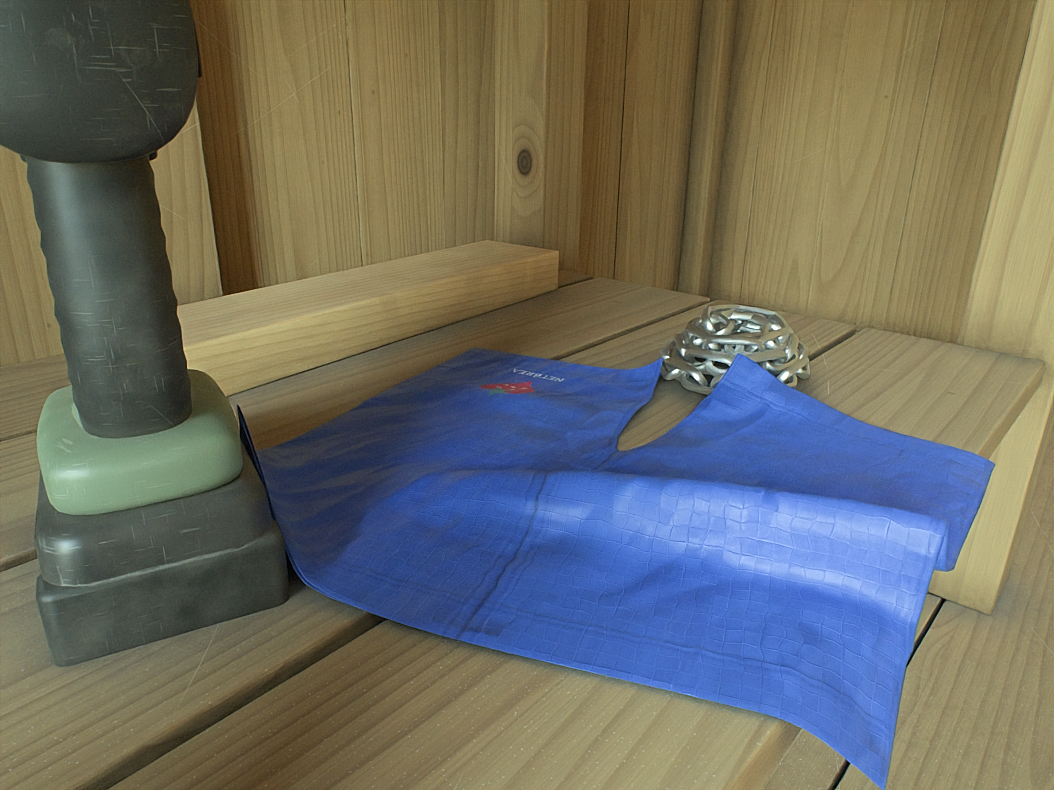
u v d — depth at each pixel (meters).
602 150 1.063
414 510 0.339
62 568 0.241
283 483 0.358
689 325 0.496
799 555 0.292
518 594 0.284
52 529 0.242
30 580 0.292
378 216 0.800
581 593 0.285
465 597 0.282
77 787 0.208
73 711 0.231
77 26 0.184
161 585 0.255
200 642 0.261
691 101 1.205
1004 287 0.558
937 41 1.007
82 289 0.231
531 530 0.321
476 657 0.255
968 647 0.594
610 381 0.496
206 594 0.264
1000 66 0.971
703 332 0.479
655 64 1.105
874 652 0.264
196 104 0.592
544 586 0.289
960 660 0.580
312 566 0.294
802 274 1.211
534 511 0.326
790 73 1.140
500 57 0.800
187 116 0.211
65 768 0.212
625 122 1.085
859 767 0.229
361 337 0.545
